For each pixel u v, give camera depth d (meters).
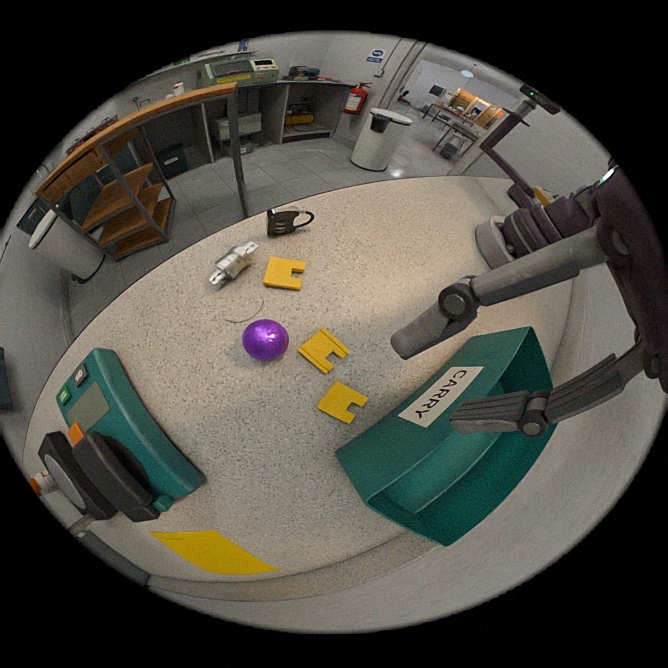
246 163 1.236
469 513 0.139
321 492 0.188
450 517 0.151
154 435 0.144
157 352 0.184
